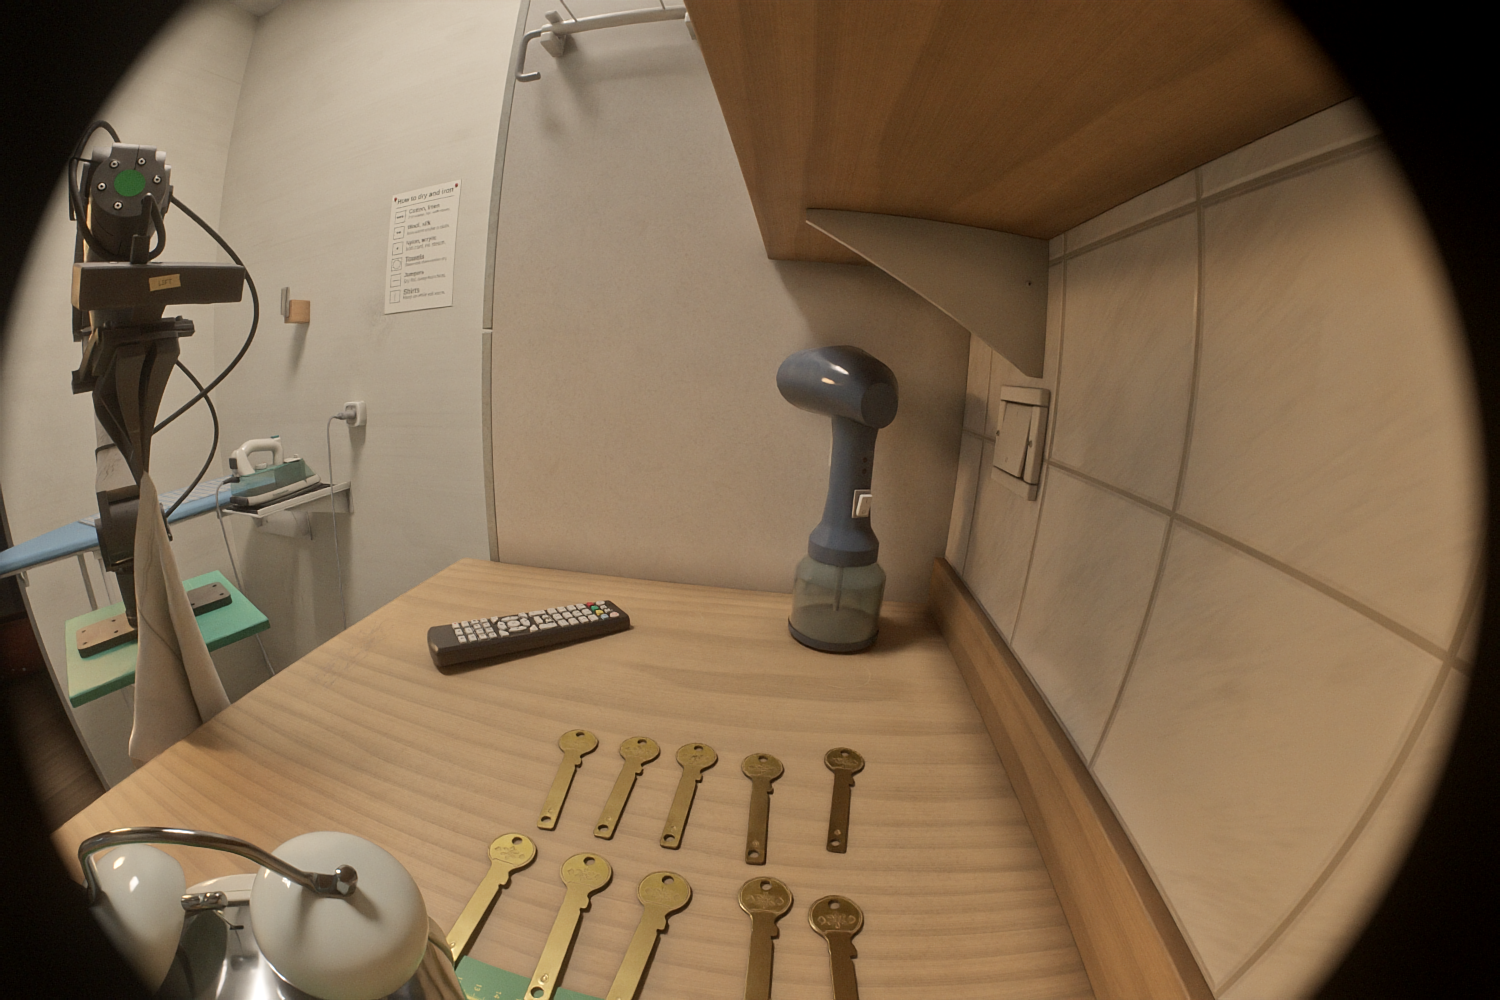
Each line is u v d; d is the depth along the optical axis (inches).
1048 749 10.56
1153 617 8.08
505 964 6.89
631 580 25.30
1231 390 6.12
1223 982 3.67
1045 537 13.35
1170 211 7.08
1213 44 3.06
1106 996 5.52
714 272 21.47
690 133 19.83
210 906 2.66
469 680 15.86
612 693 16.17
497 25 32.30
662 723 14.88
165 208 8.77
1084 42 4.09
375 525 46.57
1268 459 5.33
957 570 21.30
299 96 35.11
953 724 15.00
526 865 9.24
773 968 7.45
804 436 22.87
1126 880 6.39
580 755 13.00
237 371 44.59
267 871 3.15
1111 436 10.09
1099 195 8.66
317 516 47.54
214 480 40.32
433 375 41.71
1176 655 7.21
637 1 17.97
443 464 43.76
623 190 20.87
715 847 10.44
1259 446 5.52
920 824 11.05
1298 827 3.63
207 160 34.97
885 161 9.54
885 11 4.54
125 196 6.17
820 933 8.13
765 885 9.42
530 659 17.63
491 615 20.53
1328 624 3.98
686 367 22.70
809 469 23.21
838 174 10.67
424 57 33.52
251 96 35.21
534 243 21.92
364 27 32.55
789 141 9.08
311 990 2.63
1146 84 4.42
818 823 11.24
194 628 11.16
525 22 18.71
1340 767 3.28
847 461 18.52
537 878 9.02
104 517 11.18
